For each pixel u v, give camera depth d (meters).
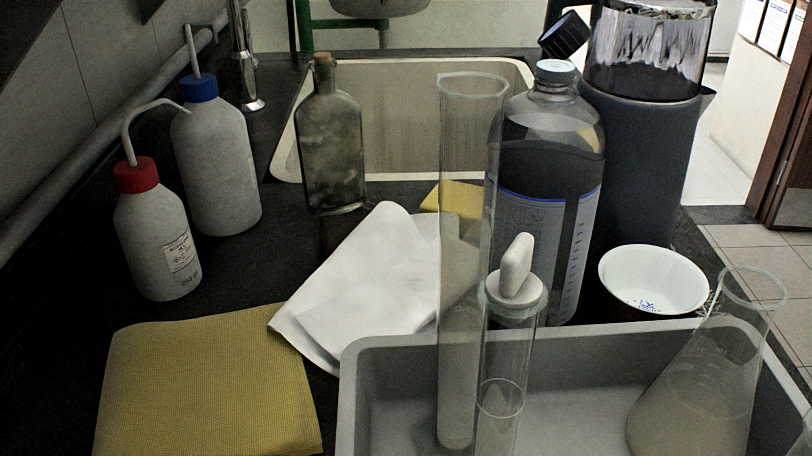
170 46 0.777
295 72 1.031
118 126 0.549
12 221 0.397
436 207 0.589
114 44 0.620
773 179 2.111
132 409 0.402
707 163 2.619
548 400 0.416
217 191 0.570
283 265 0.562
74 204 0.507
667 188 0.486
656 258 0.490
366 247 0.537
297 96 0.942
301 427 0.399
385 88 1.106
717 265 0.550
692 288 0.463
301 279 0.544
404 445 0.388
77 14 0.542
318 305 0.486
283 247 0.587
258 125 0.840
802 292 1.850
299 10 1.421
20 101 0.458
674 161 0.473
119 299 0.522
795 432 0.334
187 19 0.839
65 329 0.488
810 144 1.933
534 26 1.751
